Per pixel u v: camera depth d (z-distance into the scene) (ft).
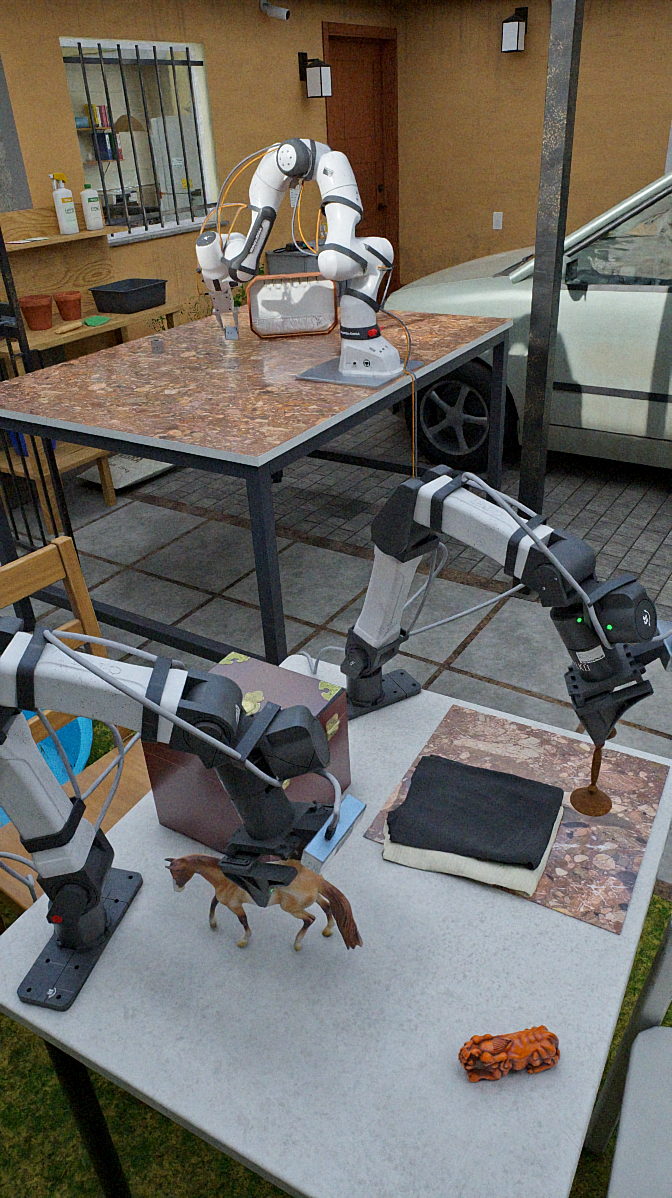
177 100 14.373
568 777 4.069
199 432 7.265
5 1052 5.447
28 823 2.986
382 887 3.555
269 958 3.281
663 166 17.419
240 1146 2.682
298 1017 3.059
